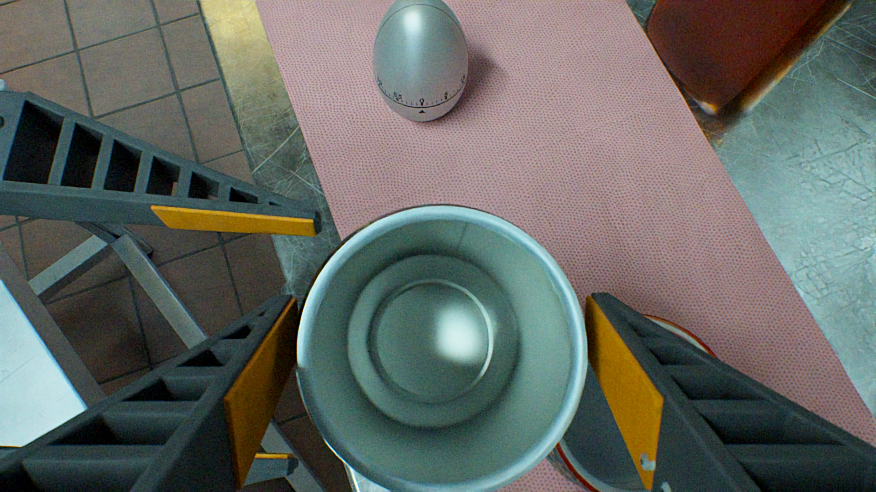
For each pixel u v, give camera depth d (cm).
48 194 16.6
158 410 8.9
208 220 17.8
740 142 37.5
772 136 37.7
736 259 35.0
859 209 36.1
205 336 110.5
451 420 22.4
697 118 38.1
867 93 38.7
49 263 129.2
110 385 121.0
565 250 35.2
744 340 33.5
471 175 36.5
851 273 34.8
